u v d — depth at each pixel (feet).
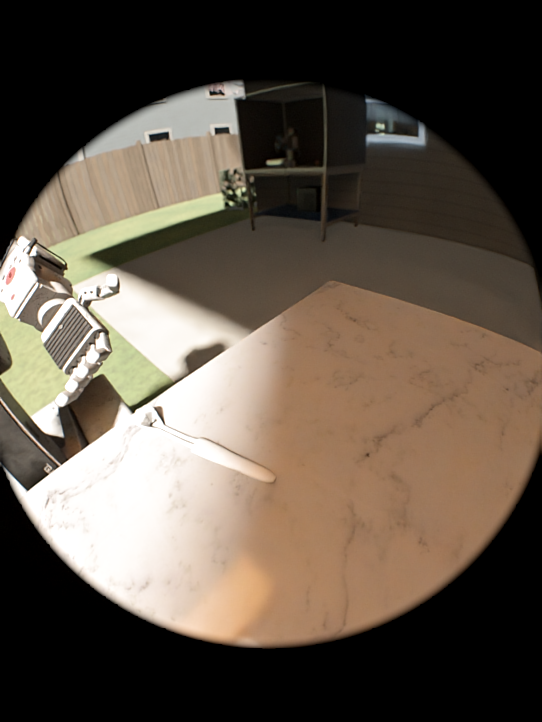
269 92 10.063
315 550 0.639
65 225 17.430
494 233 7.968
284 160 9.412
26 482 1.467
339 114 7.173
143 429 0.991
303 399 1.037
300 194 10.745
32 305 0.965
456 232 8.971
